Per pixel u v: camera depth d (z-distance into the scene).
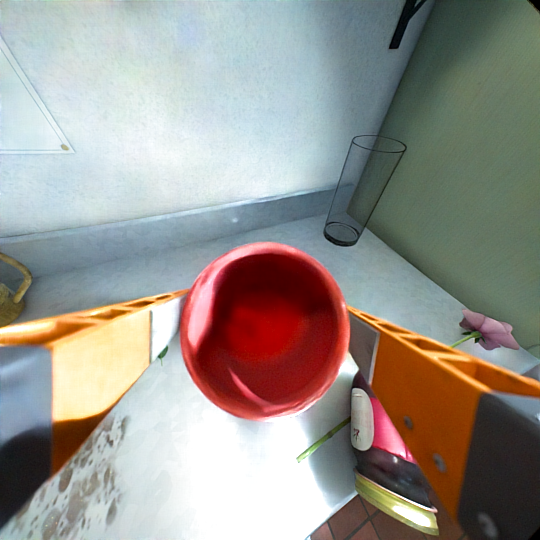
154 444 0.283
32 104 0.310
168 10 0.302
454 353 0.059
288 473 0.271
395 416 0.062
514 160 0.380
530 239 0.386
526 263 0.398
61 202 0.397
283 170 0.535
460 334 0.408
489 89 0.388
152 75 0.332
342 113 0.497
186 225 0.508
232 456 0.278
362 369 0.081
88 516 0.246
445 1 0.416
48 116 0.322
